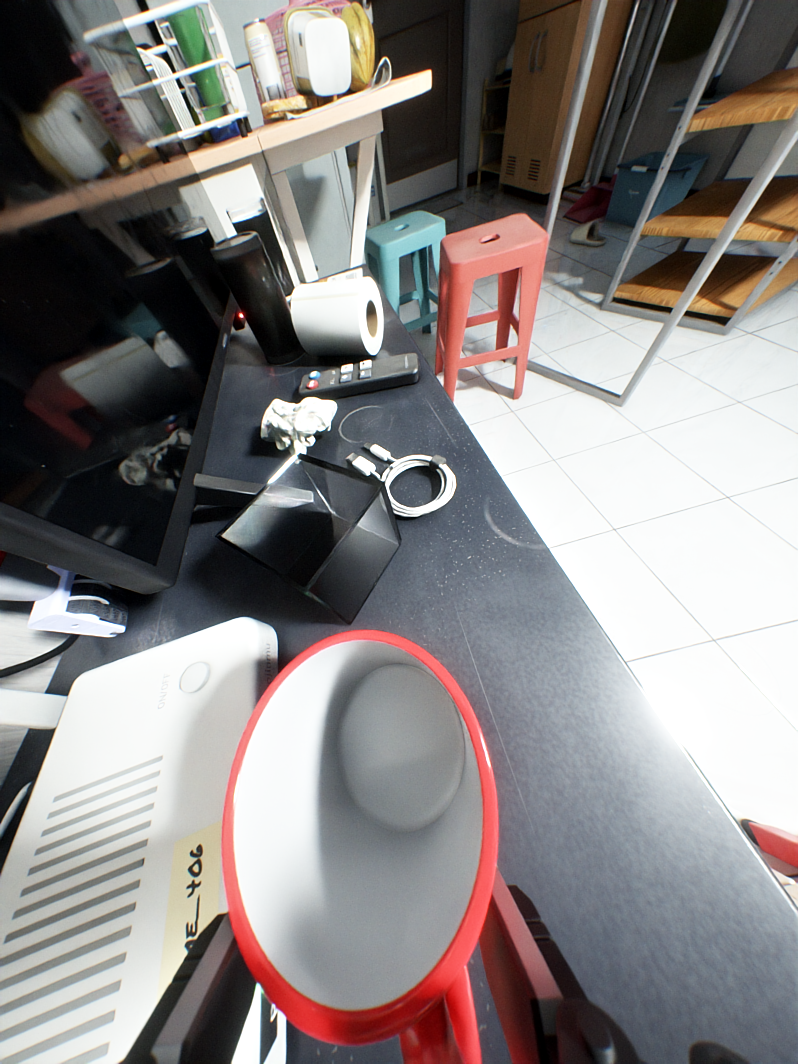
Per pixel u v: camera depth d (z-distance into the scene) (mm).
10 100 177
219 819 127
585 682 156
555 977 62
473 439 273
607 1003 107
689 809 127
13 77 184
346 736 159
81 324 170
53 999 111
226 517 279
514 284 1021
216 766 138
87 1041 104
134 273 233
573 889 121
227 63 507
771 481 754
